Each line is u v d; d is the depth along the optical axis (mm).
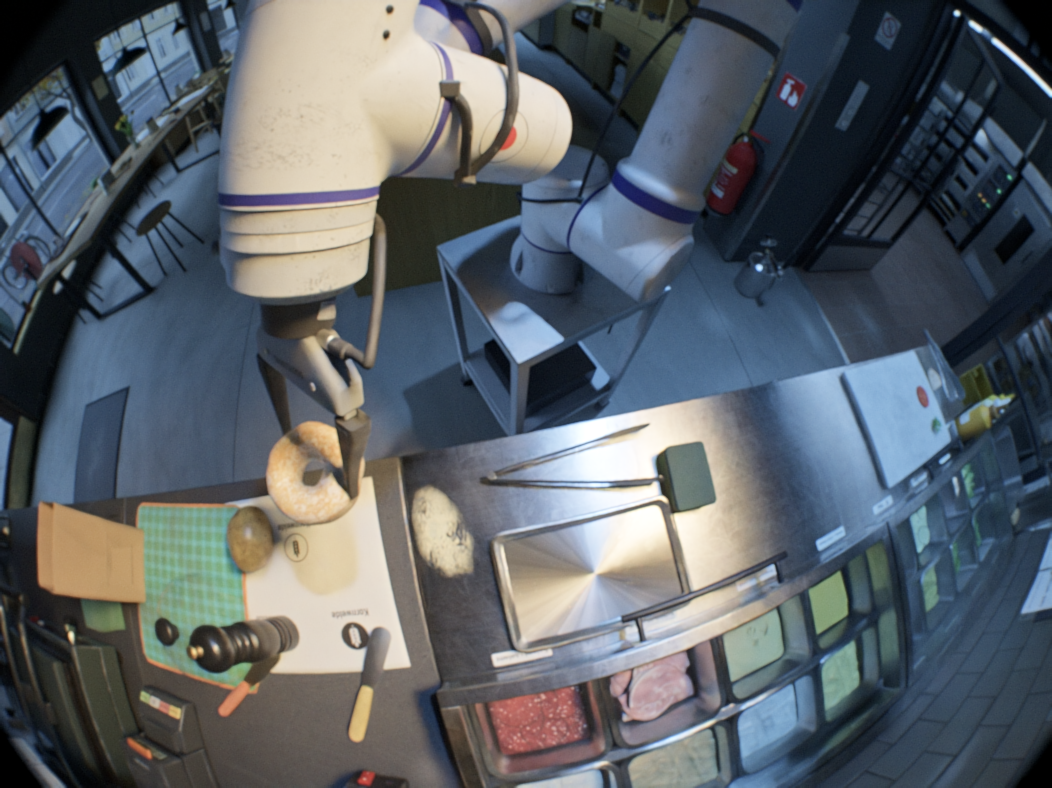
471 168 224
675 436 557
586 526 498
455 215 1437
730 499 521
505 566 472
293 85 108
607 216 574
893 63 620
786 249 1907
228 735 310
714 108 377
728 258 1930
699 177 473
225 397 1481
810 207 1567
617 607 455
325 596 436
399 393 1537
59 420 1300
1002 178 1478
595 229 599
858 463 551
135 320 1650
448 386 1560
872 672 399
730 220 1801
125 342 1579
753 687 415
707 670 438
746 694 404
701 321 1771
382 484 507
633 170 503
